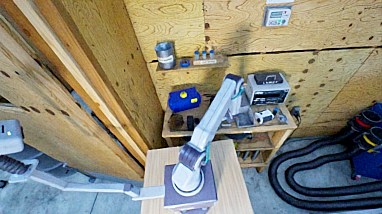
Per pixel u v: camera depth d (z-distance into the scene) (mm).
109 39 635
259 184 1586
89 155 1060
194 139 496
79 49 479
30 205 1606
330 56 1023
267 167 1698
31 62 474
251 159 1494
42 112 664
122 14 755
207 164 623
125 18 786
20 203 1627
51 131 833
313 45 963
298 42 949
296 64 1075
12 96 601
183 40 944
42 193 1690
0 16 1916
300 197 1460
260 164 1461
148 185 785
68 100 611
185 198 543
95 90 603
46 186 1744
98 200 1604
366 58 1031
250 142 1259
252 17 841
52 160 1554
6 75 493
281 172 1644
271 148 1213
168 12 821
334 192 1383
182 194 539
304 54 1014
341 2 773
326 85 1227
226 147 896
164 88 1244
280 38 931
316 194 1398
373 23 850
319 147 1742
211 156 866
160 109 1359
